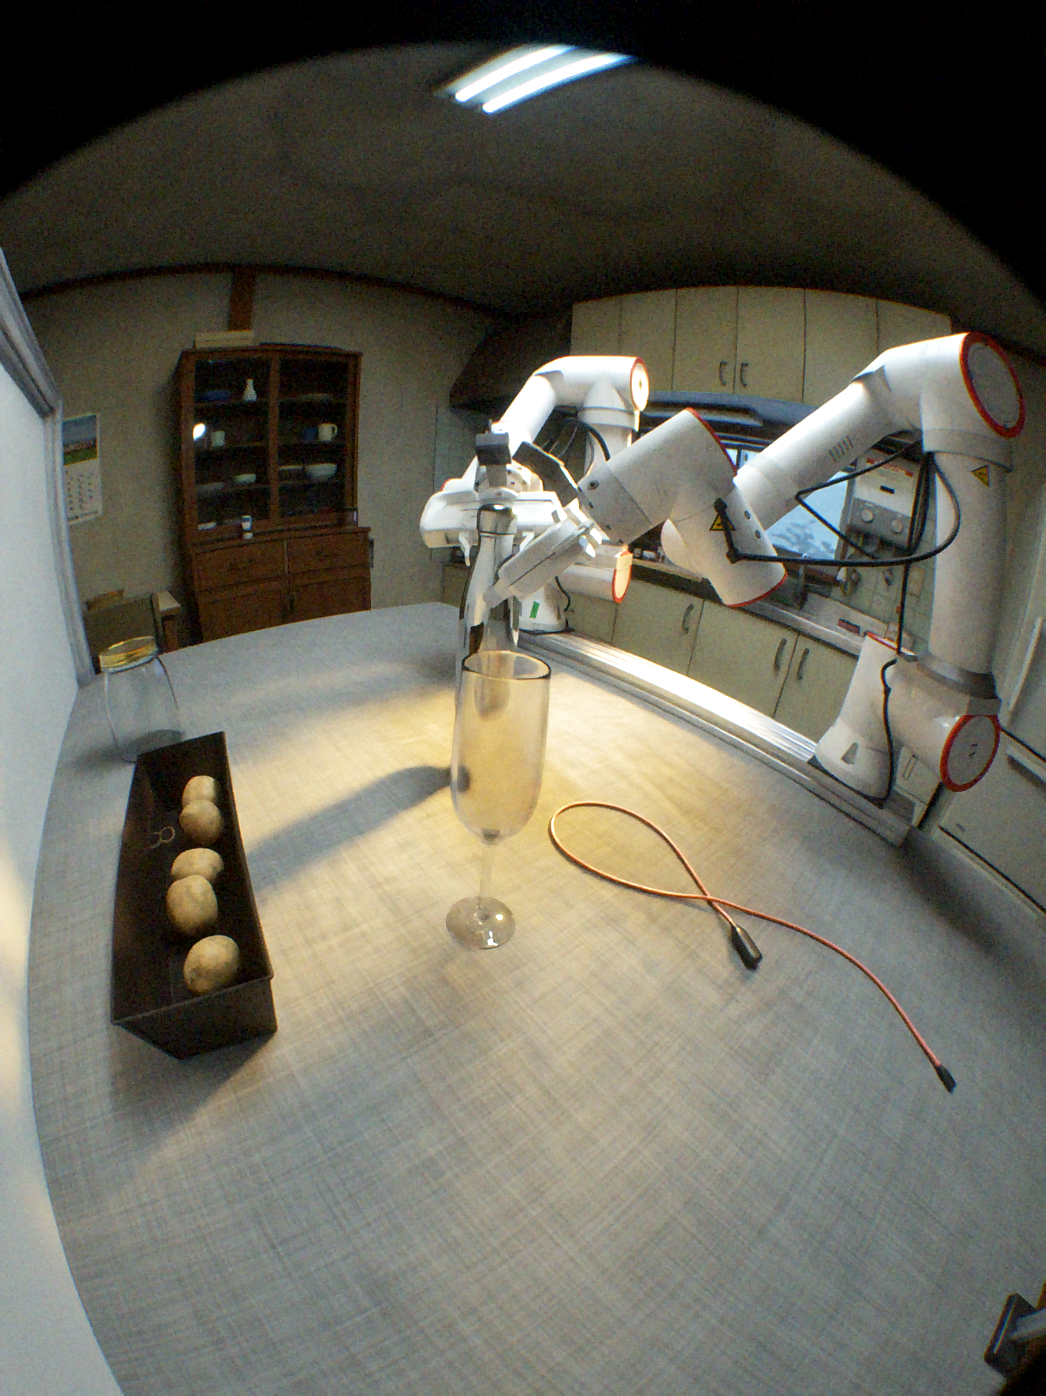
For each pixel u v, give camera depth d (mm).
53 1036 252
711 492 312
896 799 539
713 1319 142
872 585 1405
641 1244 189
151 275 800
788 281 766
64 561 702
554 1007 327
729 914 405
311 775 560
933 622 329
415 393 2075
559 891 424
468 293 1650
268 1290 158
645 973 352
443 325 1837
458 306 1779
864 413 265
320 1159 229
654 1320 149
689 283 1118
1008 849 813
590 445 696
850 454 308
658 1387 113
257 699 750
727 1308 146
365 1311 157
